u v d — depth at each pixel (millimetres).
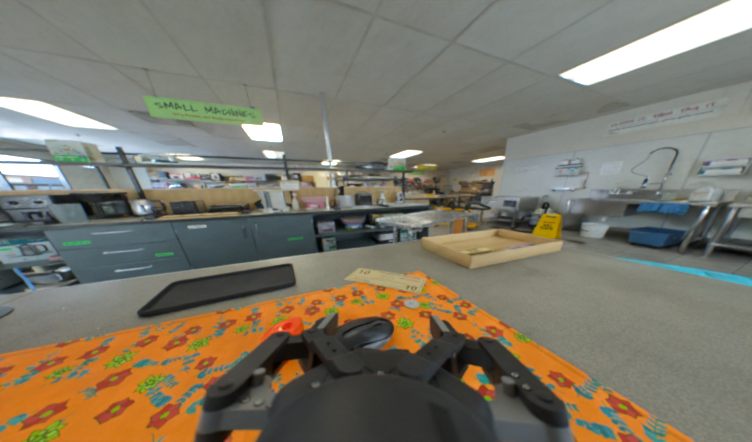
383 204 2266
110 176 6007
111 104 2331
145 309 303
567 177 3470
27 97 2132
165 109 1791
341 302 324
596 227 2877
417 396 55
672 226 2588
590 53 1567
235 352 226
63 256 1309
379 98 2293
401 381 60
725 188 2227
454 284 379
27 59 1534
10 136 3538
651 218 2730
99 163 1504
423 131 3633
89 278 1394
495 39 1402
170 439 147
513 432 69
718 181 2256
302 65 1661
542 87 2092
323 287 376
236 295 339
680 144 2429
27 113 2561
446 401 56
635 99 2423
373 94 2191
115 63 1597
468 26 1284
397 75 1829
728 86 2114
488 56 1584
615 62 1694
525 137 3956
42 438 149
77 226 1284
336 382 60
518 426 69
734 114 2112
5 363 216
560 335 245
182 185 6800
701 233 2374
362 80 1902
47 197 1381
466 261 453
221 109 1936
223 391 76
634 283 372
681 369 198
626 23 1282
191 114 1866
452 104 2480
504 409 75
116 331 265
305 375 87
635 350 221
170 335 255
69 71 1692
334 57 1567
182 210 1683
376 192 2718
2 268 1250
